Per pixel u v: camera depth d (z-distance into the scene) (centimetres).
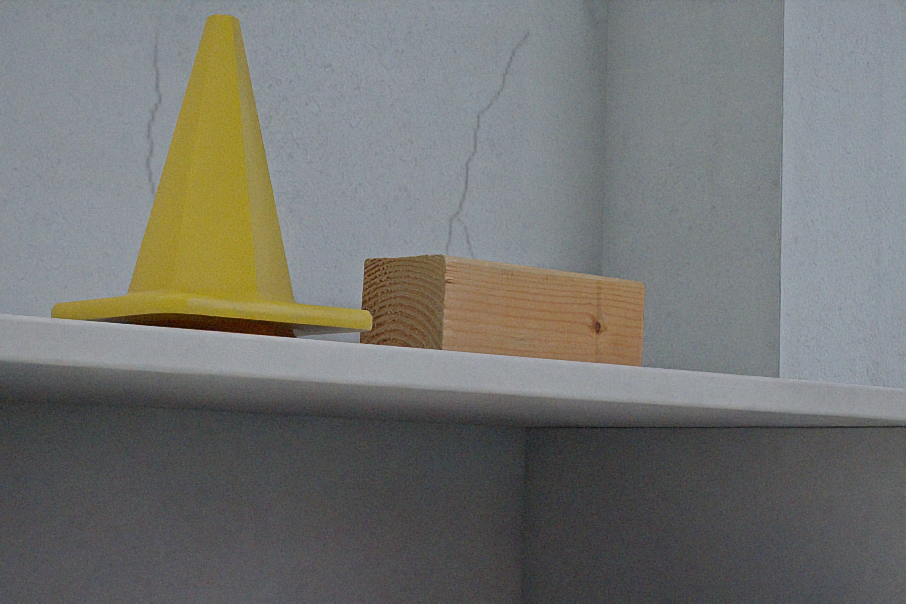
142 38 138.1
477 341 132.1
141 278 107.9
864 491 130.2
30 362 80.5
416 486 149.9
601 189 166.6
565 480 153.2
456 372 95.0
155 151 138.3
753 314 152.3
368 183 150.5
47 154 132.8
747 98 154.6
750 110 154.3
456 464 152.6
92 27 135.6
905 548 127.2
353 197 149.5
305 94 147.0
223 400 117.0
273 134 145.0
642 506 146.4
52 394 115.5
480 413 126.8
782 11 152.5
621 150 165.5
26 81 132.1
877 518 129.1
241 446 139.8
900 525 127.6
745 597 137.6
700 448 142.2
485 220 157.9
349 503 145.7
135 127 137.4
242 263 106.3
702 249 157.1
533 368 98.3
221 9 142.6
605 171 166.8
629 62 165.6
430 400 107.4
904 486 127.6
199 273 105.7
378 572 147.1
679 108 160.5
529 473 156.6
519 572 156.2
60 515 130.3
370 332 135.4
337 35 149.3
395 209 152.0
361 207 149.9
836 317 154.5
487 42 159.1
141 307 101.9
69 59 134.3
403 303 133.1
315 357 89.7
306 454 143.4
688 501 142.7
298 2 147.1
